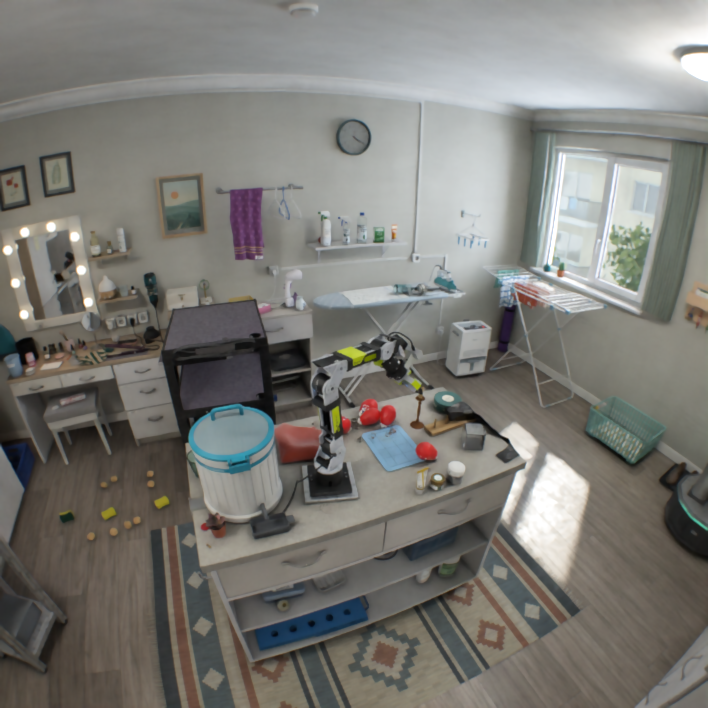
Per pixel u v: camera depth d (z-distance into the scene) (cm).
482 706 130.8
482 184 345.3
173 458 274.6
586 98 228.1
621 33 104.7
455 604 178.3
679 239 227.8
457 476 132.6
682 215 220.8
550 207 354.4
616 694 123.1
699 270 222.8
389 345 127.1
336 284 336.9
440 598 181.9
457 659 151.9
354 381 376.7
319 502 127.3
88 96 200.7
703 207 208.0
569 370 361.9
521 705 128.6
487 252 382.5
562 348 366.2
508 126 326.8
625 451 264.3
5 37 88.9
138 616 164.8
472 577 181.0
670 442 264.8
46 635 135.3
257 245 268.7
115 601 170.1
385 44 170.7
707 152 192.0
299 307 294.0
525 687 135.9
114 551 198.3
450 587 176.7
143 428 277.1
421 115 293.5
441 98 291.5
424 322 390.7
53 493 231.8
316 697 137.6
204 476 112.1
